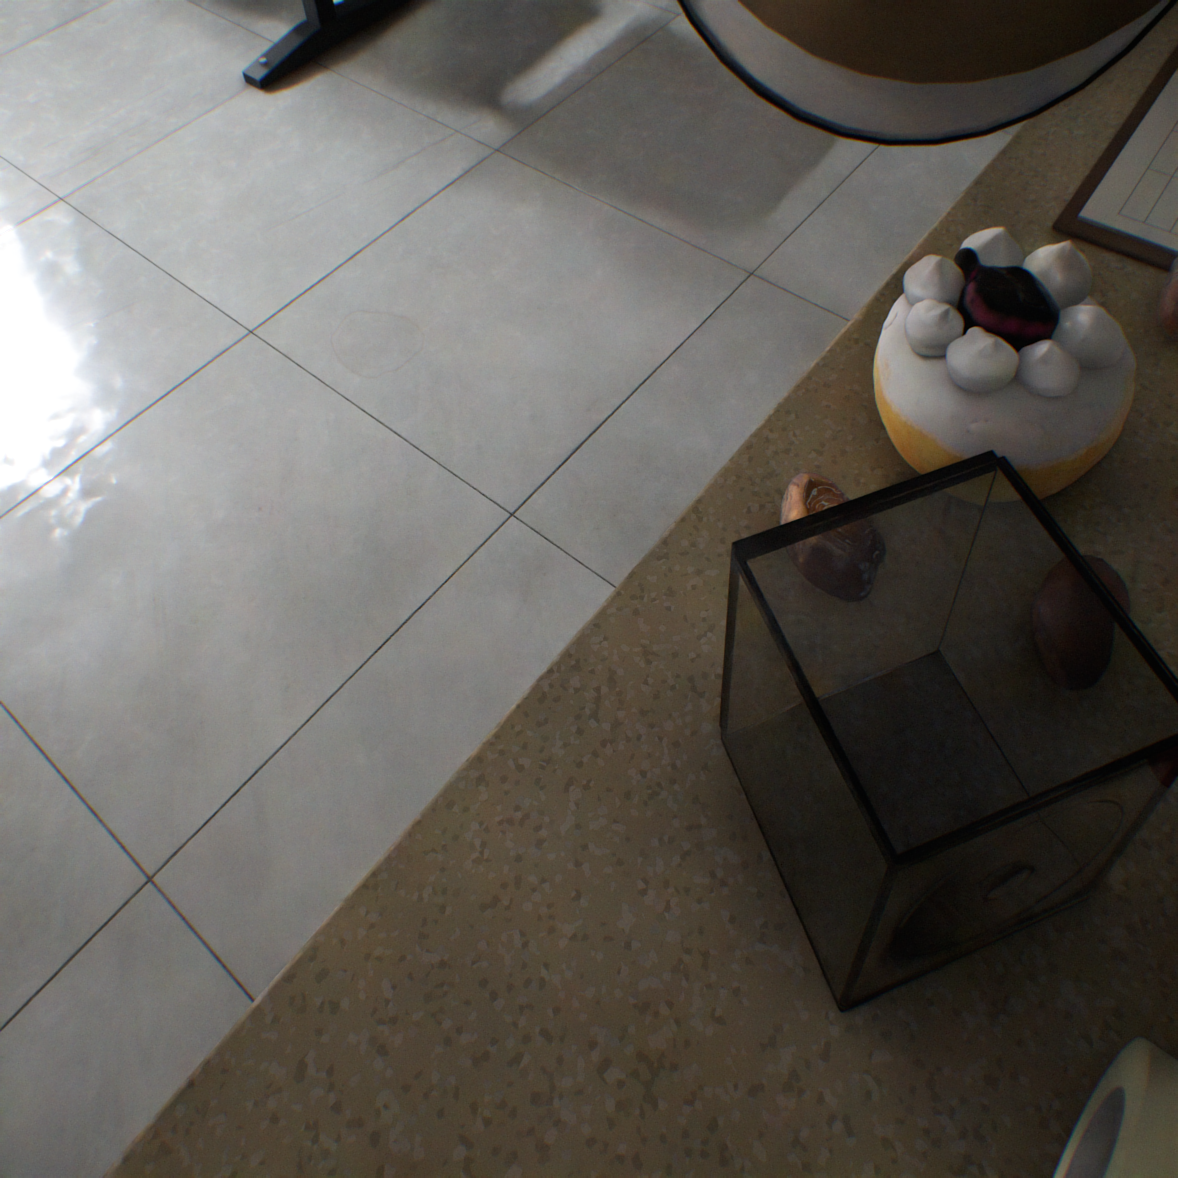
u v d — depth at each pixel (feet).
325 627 4.152
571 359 5.041
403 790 3.702
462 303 5.347
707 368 4.953
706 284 5.335
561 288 5.378
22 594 4.337
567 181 5.967
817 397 1.233
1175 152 1.470
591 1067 0.802
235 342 5.254
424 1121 0.785
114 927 3.456
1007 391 1.023
